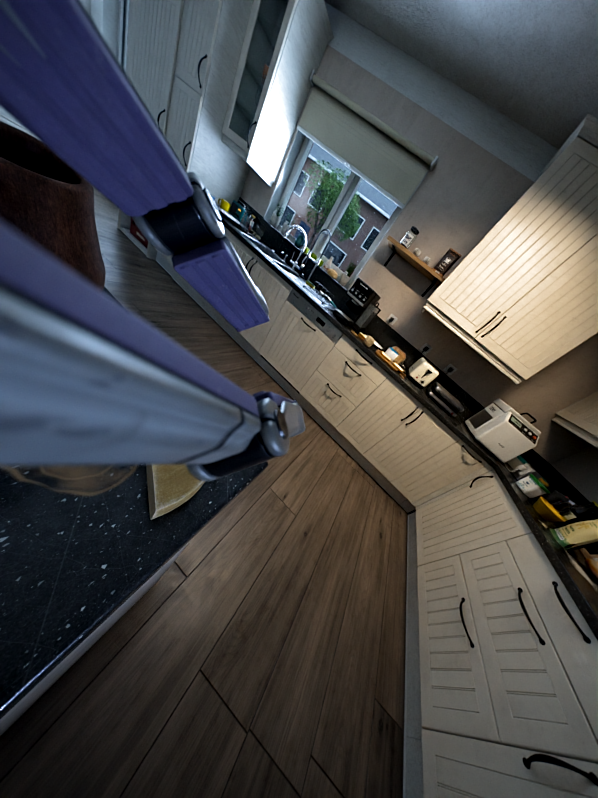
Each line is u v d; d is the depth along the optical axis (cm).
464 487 147.2
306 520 122.5
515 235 118.6
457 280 135.5
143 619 65.9
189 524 21.0
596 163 100.3
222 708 63.2
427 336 183.8
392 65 145.4
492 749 61.6
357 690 84.1
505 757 59.0
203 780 54.3
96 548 16.5
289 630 84.5
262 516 109.3
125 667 58.7
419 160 152.5
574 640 64.6
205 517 22.2
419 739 79.0
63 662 33.5
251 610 82.0
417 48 134.1
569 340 121.4
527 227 116.0
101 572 15.8
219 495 24.5
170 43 149.2
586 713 54.8
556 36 92.5
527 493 121.3
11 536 14.7
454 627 90.8
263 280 172.2
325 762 67.5
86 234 24.4
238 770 58.0
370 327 201.1
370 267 187.5
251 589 86.4
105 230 214.6
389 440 165.0
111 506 18.6
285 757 63.8
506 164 136.1
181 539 19.8
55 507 16.7
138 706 56.0
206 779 54.6
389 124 154.7
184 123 164.0
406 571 139.7
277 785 59.9
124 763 50.3
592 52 89.3
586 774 48.9
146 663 61.0
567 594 72.8
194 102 155.7
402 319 188.5
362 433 173.7
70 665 50.2
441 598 103.9
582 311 116.0
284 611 87.7
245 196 218.7
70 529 16.4
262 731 64.6
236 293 6.5
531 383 162.6
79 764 47.5
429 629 97.7
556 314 120.7
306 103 172.9
